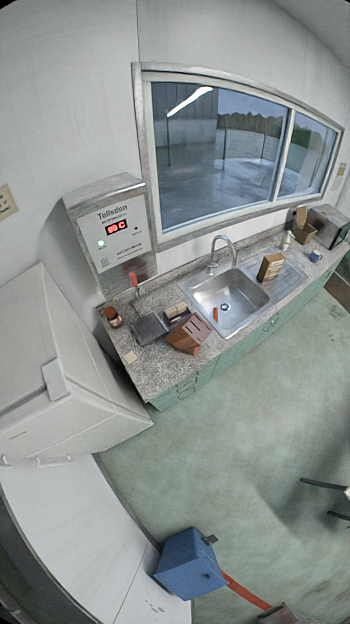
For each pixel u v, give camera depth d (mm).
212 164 5851
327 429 1445
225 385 1802
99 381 736
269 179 5148
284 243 1471
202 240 1234
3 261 588
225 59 359
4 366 432
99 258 680
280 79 483
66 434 587
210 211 3621
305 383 1752
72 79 261
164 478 1326
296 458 1336
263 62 381
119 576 362
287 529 908
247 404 1686
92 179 607
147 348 1066
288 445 1422
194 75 421
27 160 402
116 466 1372
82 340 834
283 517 1001
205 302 1444
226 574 669
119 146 560
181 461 1416
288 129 838
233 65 392
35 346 473
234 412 1652
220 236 1053
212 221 1180
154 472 1357
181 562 558
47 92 255
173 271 1272
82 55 194
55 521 456
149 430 1576
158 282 1266
